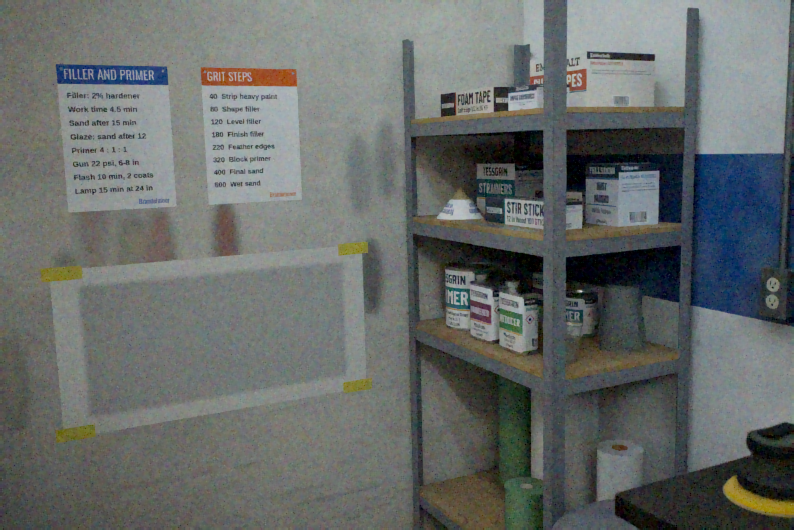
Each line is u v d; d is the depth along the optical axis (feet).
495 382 9.178
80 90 6.827
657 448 7.531
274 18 7.513
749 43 6.240
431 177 8.478
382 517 8.709
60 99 6.765
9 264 6.743
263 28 7.477
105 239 7.067
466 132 7.134
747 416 6.576
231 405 7.772
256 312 7.774
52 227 6.859
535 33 8.606
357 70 7.953
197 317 7.517
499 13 8.614
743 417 6.613
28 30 6.597
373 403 8.488
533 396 8.184
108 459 7.308
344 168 8.016
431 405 8.822
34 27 6.614
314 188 7.897
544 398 6.431
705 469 4.641
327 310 8.112
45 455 7.056
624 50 7.449
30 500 7.045
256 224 7.673
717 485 4.422
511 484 7.540
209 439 7.718
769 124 6.146
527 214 6.903
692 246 6.933
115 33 6.901
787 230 6.035
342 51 7.857
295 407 8.086
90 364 7.131
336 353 8.216
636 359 6.776
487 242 6.991
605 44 7.666
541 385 6.471
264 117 7.580
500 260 9.006
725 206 6.583
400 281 8.459
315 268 7.998
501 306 7.193
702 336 6.924
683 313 6.876
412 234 8.206
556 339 6.279
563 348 6.322
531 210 6.845
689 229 6.789
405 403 8.667
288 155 7.732
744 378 6.569
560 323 6.278
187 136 7.281
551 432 6.388
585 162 8.074
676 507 4.170
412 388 8.522
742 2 6.263
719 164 6.599
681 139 6.935
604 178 6.862
